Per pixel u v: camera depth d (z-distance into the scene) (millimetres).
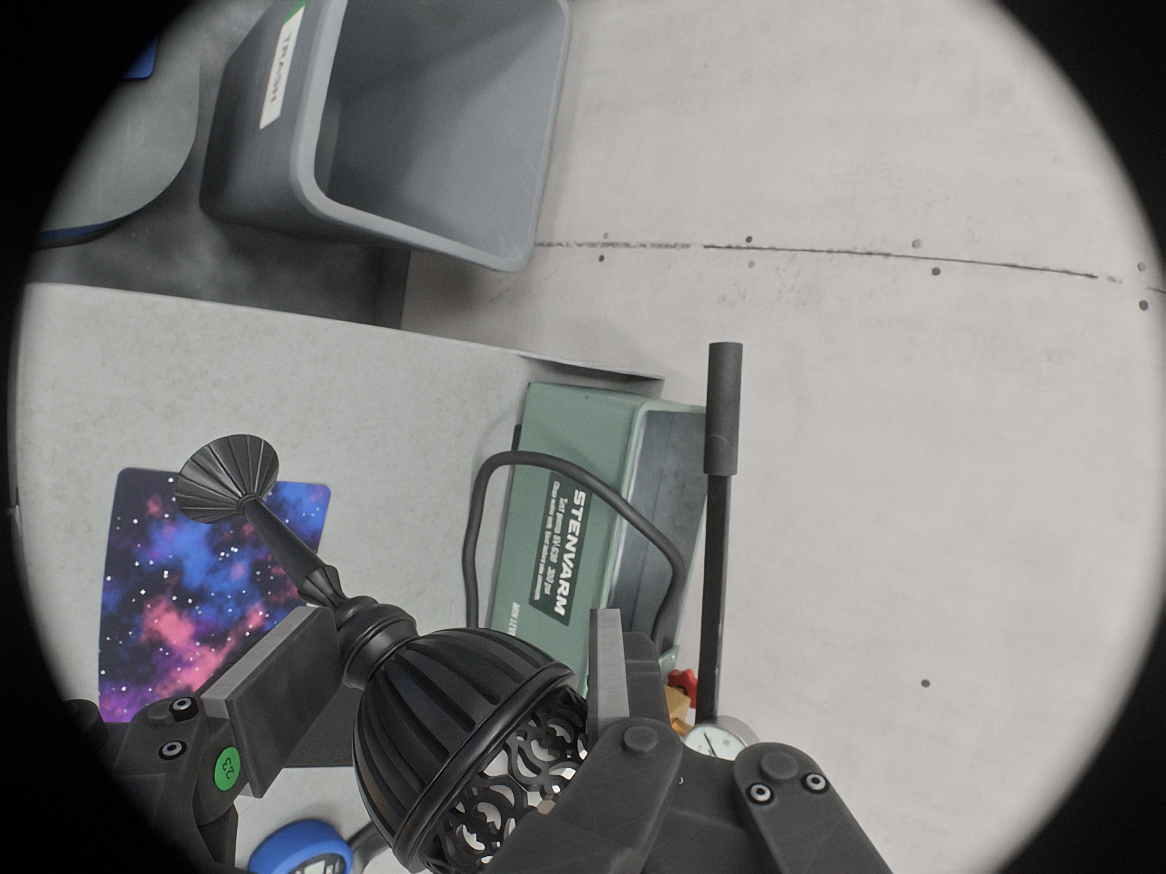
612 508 421
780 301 557
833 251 524
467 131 693
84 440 236
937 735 464
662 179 642
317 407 341
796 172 543
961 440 457
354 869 449
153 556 273
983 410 446
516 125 644
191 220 739
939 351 467
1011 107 415
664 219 641
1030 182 412
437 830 88
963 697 452
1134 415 370
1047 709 406
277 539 141
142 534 267
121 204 459
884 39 479
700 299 614
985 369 444
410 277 963
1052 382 411
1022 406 426
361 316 1015
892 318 491
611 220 689
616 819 59
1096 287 385
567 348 737
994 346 439
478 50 678
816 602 538
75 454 234
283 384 319
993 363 440
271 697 90
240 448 153
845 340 519
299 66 457
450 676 102
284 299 889
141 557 268
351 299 990
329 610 114
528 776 97
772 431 565
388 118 795
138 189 469
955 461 460
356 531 386
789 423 554
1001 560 436
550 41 611
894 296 489
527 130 634
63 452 228
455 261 883
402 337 380
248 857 353
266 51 544
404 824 88
